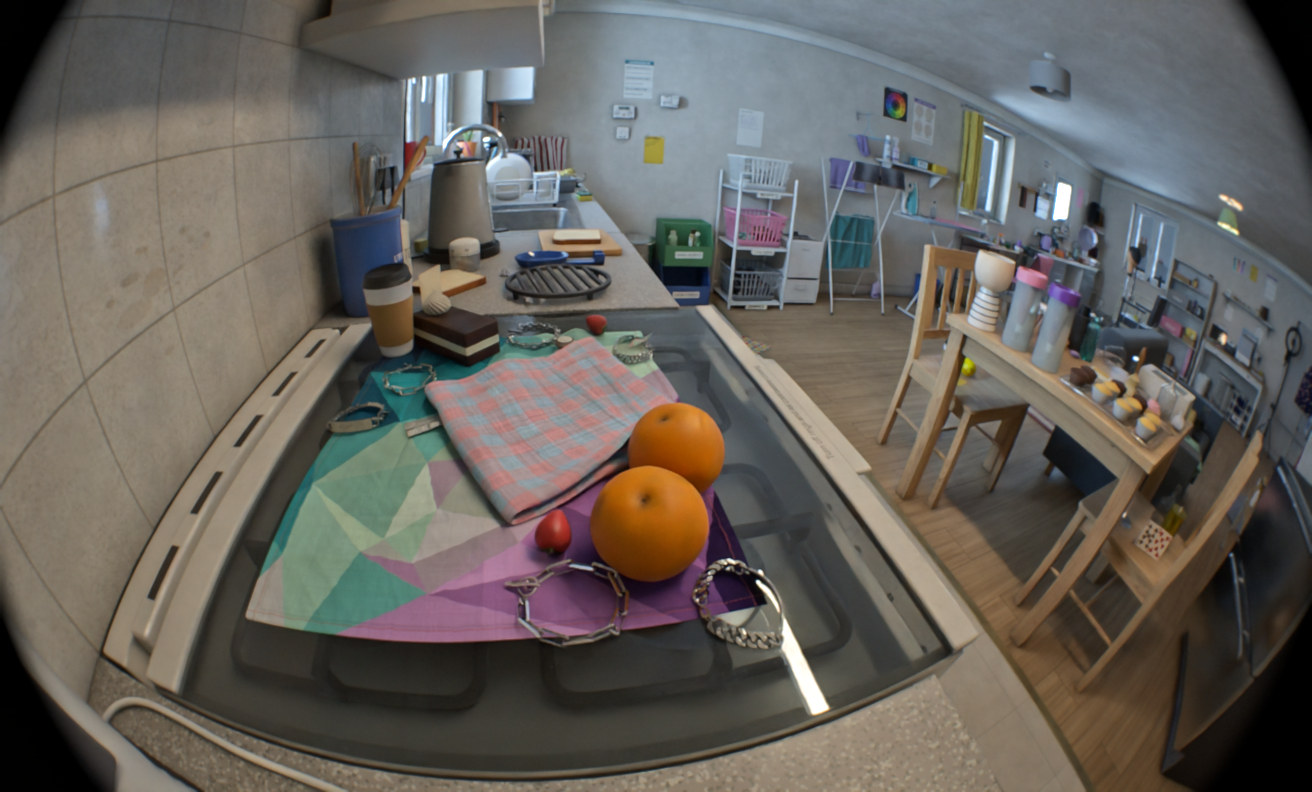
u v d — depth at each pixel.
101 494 0.141
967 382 1.576
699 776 0.160
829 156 3.465
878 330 3.307
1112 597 0.986
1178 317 3.177
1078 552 0.809
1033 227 4.267
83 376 0.133
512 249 1.032
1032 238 4.340
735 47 2.911
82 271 0.123
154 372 0.234
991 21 1.527
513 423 0.401
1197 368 2.870
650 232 3.492
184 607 0.161
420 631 0.219
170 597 0.163
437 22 0.483
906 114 3.378
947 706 0.176
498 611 0.242
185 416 0.282
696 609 0.256
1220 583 0.482
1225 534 0.930
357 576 0.243
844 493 0.349
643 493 0.256
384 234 0.609
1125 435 0.701
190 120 0.230
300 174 0.511
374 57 0.598
